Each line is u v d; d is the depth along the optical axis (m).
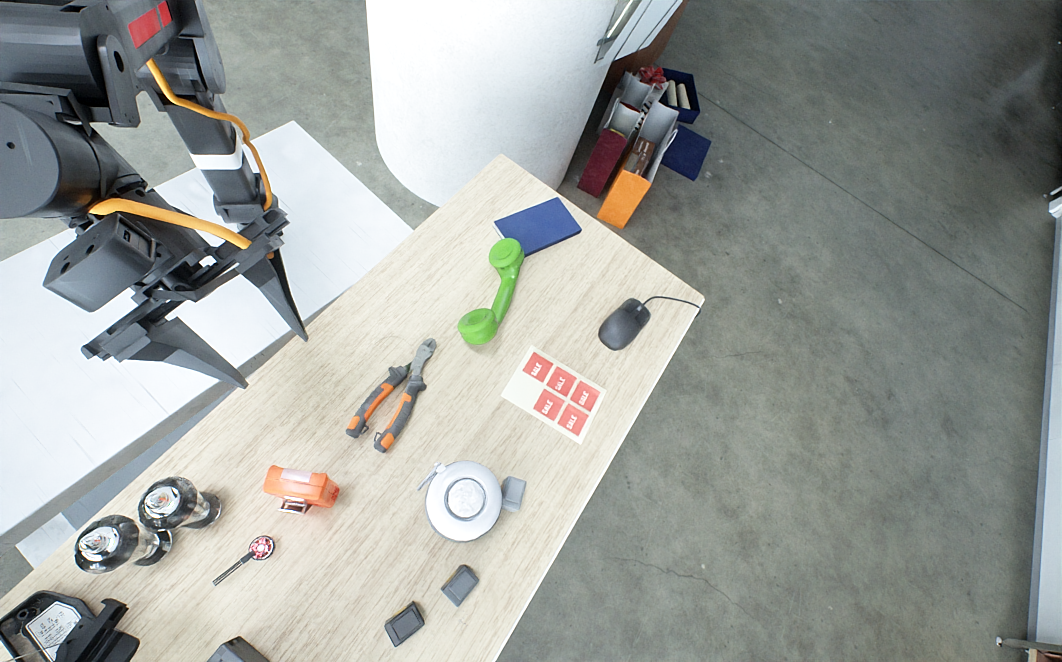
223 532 0.609
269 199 0.750
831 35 3.460
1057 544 1.878
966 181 3.048
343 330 0.755
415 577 0.635
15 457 0.649
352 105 2.190
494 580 0.654
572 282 0.890
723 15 3.245
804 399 2.058
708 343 2.070
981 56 3.862
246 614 0.579
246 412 0.674
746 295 2.234
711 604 1.618
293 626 0.585
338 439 0.686
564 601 1.522
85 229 0.326
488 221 0.907
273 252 0.396
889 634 1.709
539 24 1.344
